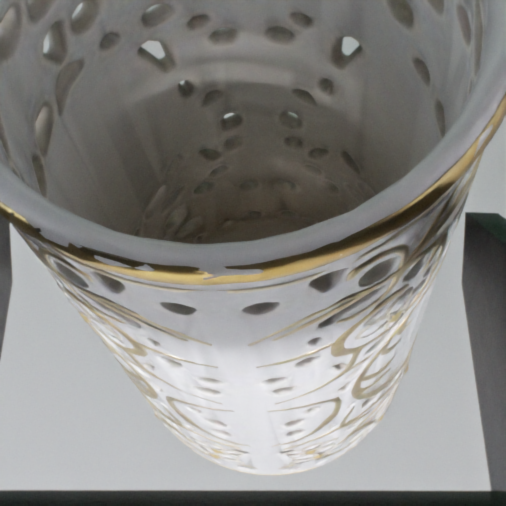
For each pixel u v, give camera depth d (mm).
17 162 131
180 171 211
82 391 442
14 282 456
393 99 167
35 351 444
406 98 162
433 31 138
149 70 172
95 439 434
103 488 426
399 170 184
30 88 140
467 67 124
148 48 529
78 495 67
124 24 157
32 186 138
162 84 178
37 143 145
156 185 208
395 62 157
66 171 161
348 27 160
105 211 188
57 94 154
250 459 212
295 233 95
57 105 152
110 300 115
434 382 485
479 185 543
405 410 475
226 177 224
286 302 108
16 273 458
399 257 112
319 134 201
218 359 130
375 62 163
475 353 132
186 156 207
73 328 453
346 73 174
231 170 222
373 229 95
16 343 444
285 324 116
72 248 97
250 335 118
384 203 94
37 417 432
